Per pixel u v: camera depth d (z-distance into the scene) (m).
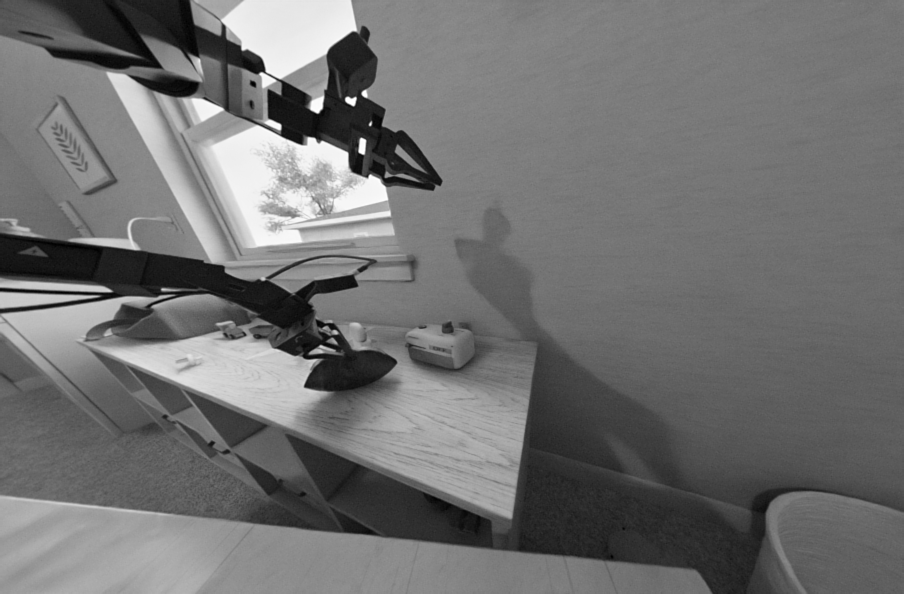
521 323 0.512
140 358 0.503
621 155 0.334
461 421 0.273
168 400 0.618
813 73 0.249
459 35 0.345
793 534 0.403
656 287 0.387
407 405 0.307
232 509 0.602
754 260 0.329
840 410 0.365
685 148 0.308
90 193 1.057
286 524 0.563
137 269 0.179
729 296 0.356
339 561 0.166
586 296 0.436
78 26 0.088
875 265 0.290
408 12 0.356
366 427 0.271
